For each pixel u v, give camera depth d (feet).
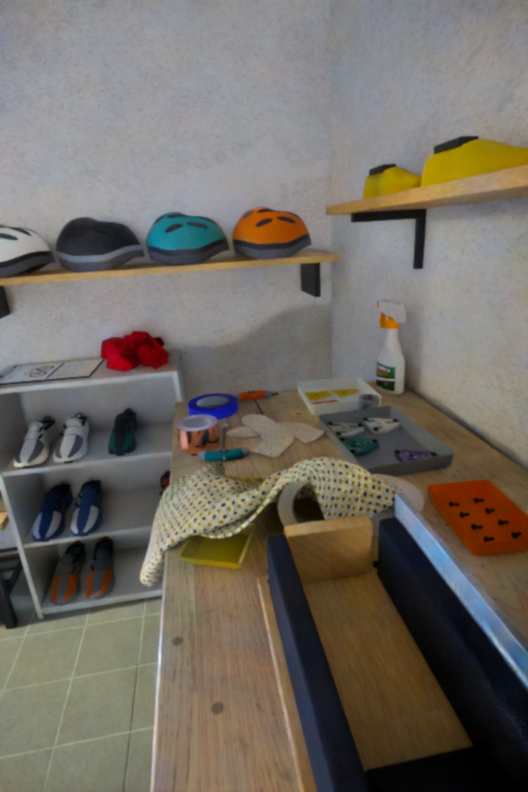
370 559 1.734
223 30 4.663
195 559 1.867
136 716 4.302
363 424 3.168
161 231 4.579
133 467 6.023
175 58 4.678
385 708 1.262
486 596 1.185
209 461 2.803
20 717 4.359
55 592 5.477
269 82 4.881
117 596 5.563
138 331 5.071
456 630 1.184
